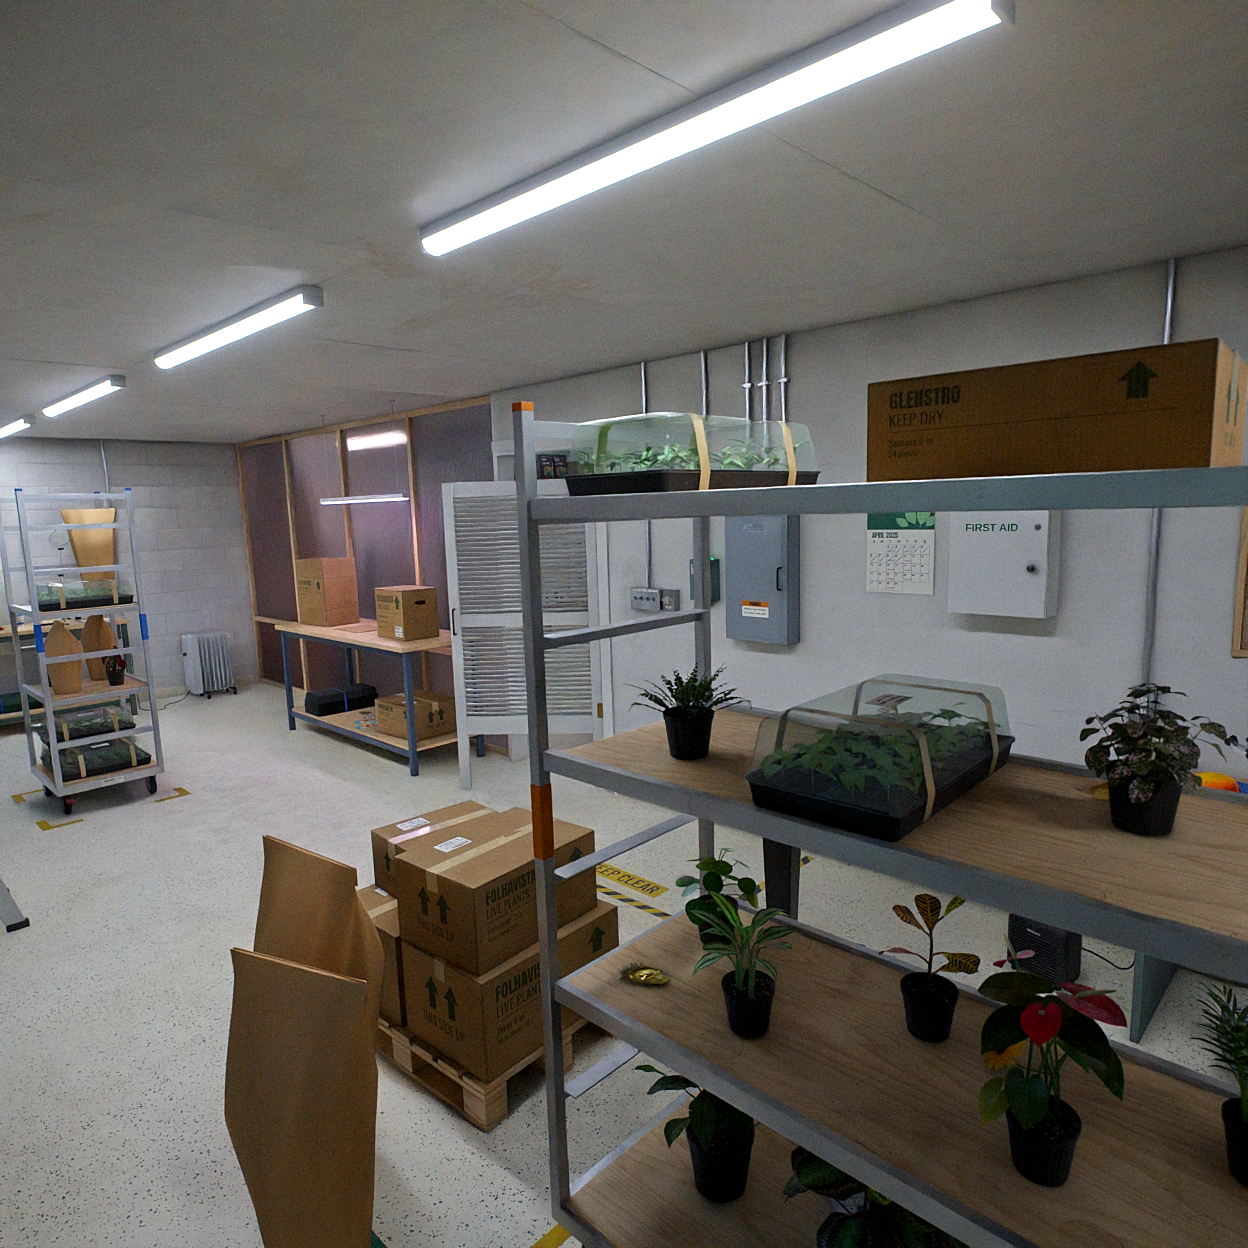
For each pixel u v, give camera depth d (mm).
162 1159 2213
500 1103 2300
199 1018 2834
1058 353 2976
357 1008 1630
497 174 1855
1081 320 2912
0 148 1651
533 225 2195
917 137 1733
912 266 2699
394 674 8774
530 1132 2268
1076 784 1399
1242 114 1673
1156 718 1161
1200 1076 1383
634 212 2122
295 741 6293
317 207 2019
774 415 3832
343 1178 1680
